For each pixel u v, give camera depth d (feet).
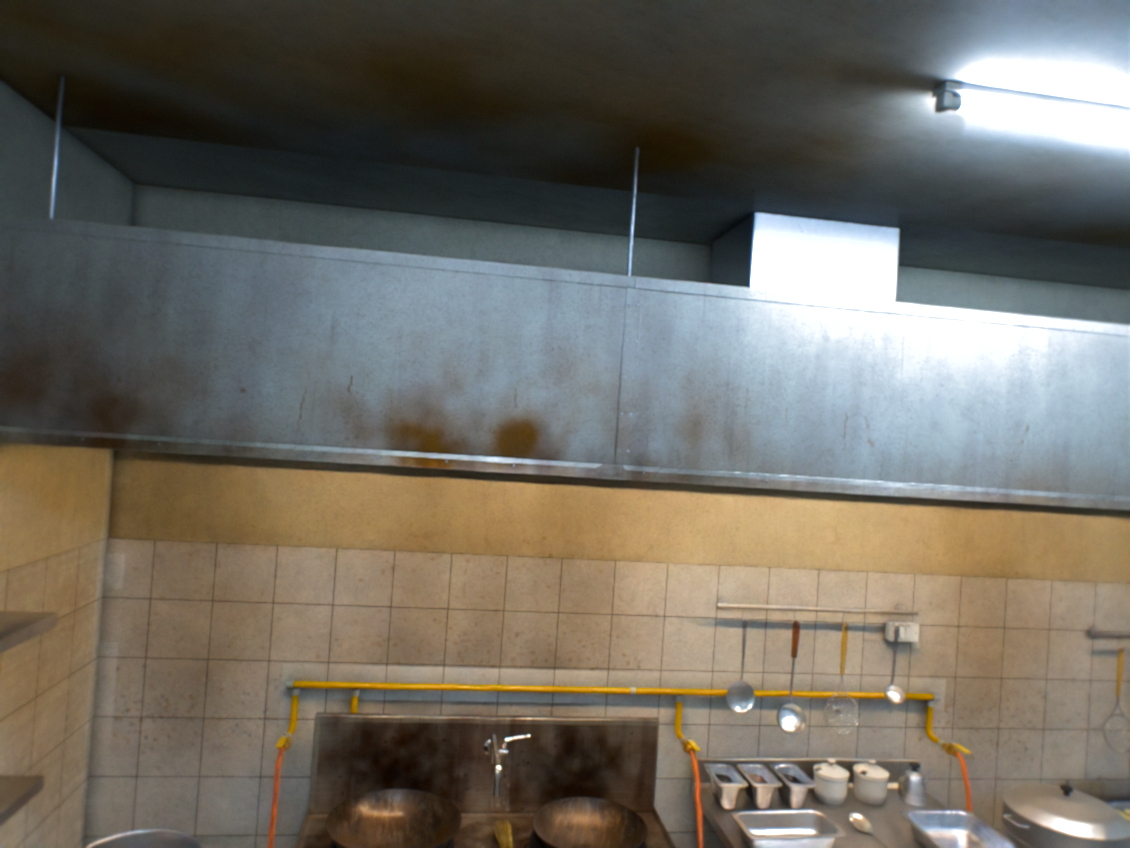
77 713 8.225
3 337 5.640
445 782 8.872
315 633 8.982
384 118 6.364
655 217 8.655
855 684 9.951
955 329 6.745
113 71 5.817
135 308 5.773
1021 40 4.553
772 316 6.501
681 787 9.605
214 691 8.816
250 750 8.867
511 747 8.985
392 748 8.788
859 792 9.283
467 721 8.913
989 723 10.221
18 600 6.913
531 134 6.492
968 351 6.761
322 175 7.964
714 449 6.418
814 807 9.058
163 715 8.734
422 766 8.835
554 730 9.059
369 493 9.083
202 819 8.786
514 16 4.666
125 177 8.471
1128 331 6.984
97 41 5.353
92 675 8.523
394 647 9.111
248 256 5.893
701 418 6.404
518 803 8.991
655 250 9.610
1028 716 10.305
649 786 9.220
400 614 9.124
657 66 5.168
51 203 5.923
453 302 6.116
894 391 6.657
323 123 6.561
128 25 5.098
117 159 7.895
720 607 9.465
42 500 7.204
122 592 8.682
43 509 7.234
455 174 7.649
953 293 10.194
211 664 8.813
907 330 6.679
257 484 8.901
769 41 4.755
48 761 7.668
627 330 6.314
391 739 8.788
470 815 8.858
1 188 6.230
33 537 7.092
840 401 6.584
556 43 4.954
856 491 6.590
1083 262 9.320
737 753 9.713
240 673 8.858
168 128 6.924
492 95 5.788
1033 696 10.318
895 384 6.659
